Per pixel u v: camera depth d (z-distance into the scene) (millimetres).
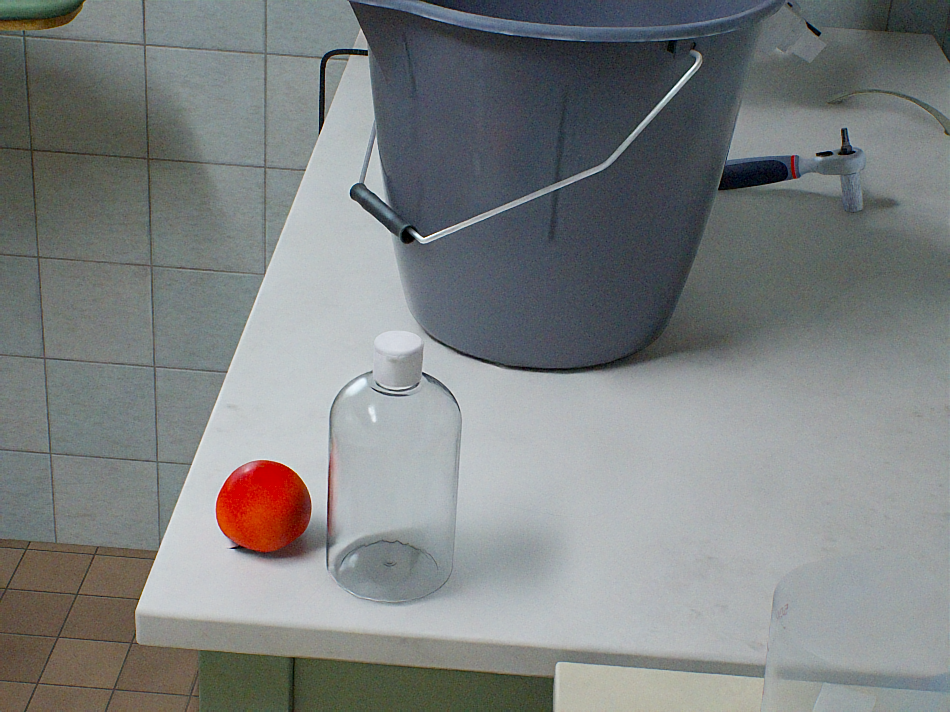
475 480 1141
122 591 2467
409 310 1331
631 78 1138
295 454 1157
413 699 1071
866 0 2132
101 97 2243
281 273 1405
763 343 1343
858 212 1592
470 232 1214
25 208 2320
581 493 1134
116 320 2389
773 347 1338
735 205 1590
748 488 1152
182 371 2419
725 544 1090
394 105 1212
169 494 2513
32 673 2294
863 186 1651
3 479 2516
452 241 1227
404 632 993
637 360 1306
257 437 1173
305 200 1542
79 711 2232
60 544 2561
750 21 1156
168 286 2361
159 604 1001
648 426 1218
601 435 1203
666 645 994
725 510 1126
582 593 1034
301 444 1169
